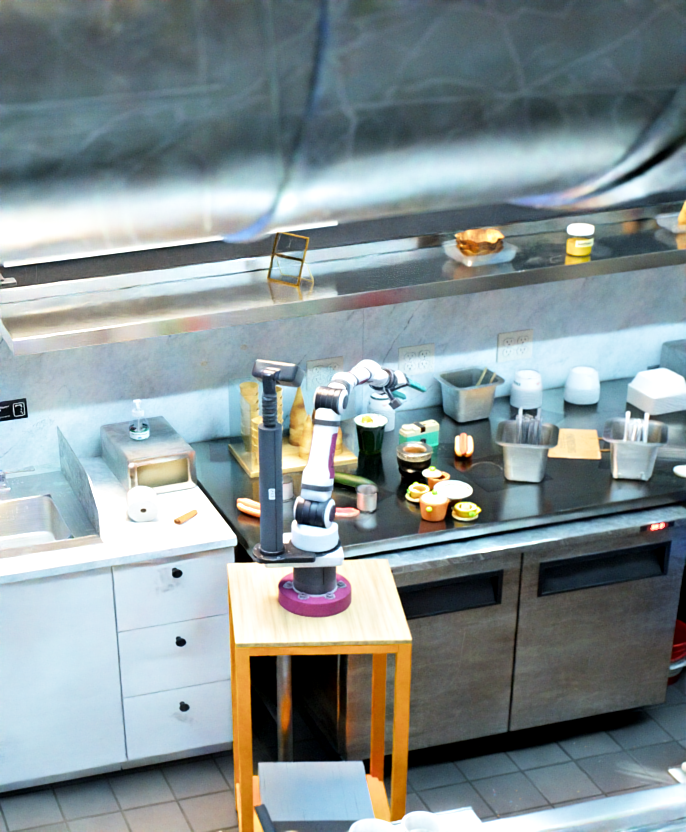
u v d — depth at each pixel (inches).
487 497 161.53
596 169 23.89
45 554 156.41
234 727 158.45
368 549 154.58
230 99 19.36
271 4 18.09
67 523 162.29
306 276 168.08
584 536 156.91
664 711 176.42
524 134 21.73
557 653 164.29
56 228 22.12
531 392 180.88
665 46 20.24
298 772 156.71
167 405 176.45
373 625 137.65
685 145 22.82
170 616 160.85
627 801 116.66
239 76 18.99
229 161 20.76
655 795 117.09
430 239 174.22
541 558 157.63
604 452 169.62
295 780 155.53
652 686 169.74
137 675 163.54
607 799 117.04
